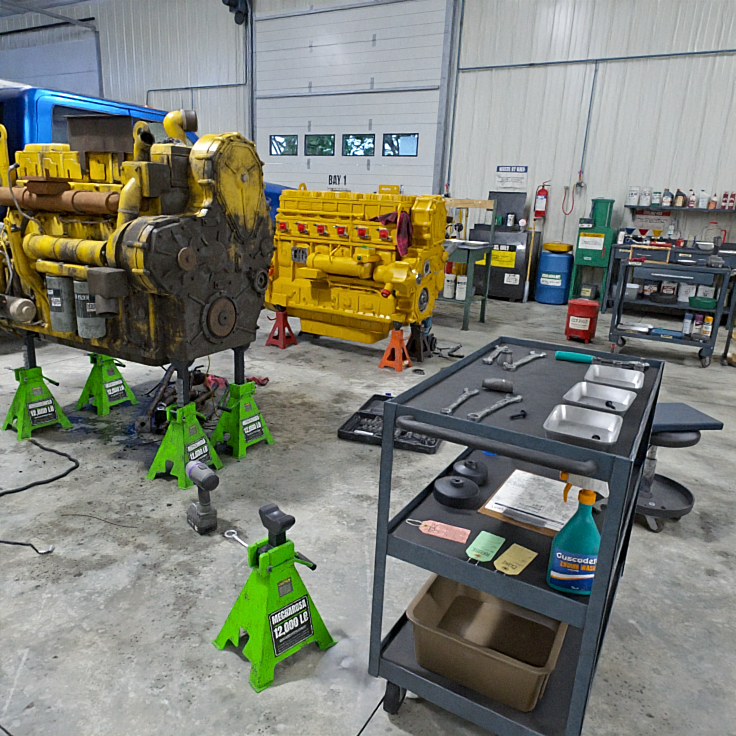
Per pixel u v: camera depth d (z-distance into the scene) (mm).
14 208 2921
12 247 2649
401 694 1518
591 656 1172
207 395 3780
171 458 2687
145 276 2297
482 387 1477
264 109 10324
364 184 9645
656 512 2420
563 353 1791
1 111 5875
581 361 1779
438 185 8956
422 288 4646
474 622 1638
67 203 2494
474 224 8205
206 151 2511
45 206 2597
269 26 9906
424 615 1536
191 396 3757
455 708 1384
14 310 2788
